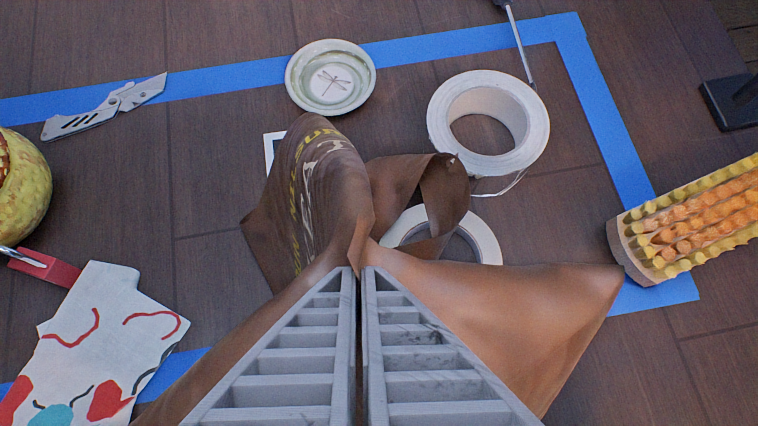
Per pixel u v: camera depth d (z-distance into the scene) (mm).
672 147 516
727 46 567
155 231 473
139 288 452
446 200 458
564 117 527
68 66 543
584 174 502
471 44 562
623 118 528
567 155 510
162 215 479
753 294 458
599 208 488
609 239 456
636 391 425
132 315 430
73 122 508
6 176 408
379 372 88
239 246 468
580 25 575
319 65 537
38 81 535
